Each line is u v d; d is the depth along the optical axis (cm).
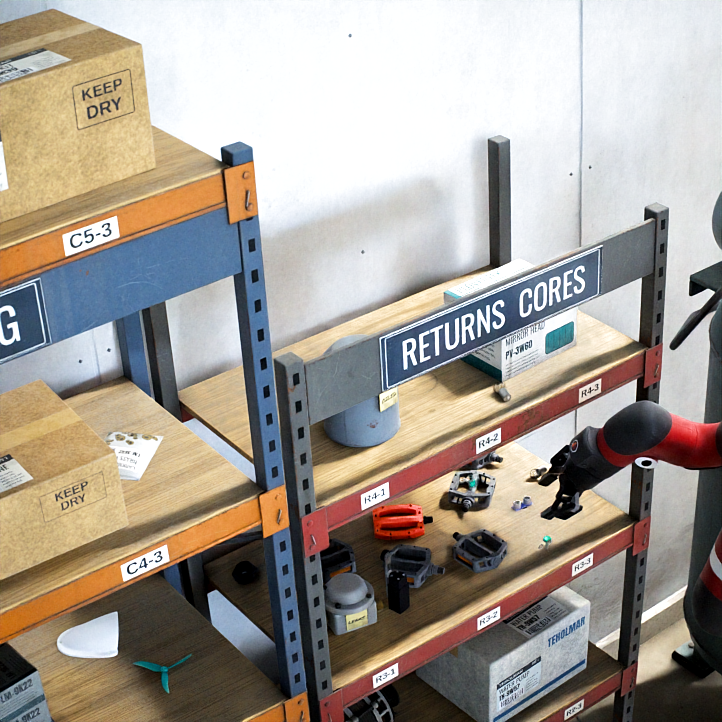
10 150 188.7
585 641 319.4
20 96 186.3
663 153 339.5
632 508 302.5
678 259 359.2
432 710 316.3
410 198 296.4
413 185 295.4
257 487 234.0
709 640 356.6
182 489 234.5
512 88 301.2
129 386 262.5
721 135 350.5
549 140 314.1
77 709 256.2
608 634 409.6
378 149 286.0
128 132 199.3
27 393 235.3
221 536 231.0
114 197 197.1
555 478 277.7
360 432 254.6
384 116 283.5
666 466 392.6
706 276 311.2
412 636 275.6
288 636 249.8
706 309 305.3
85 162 196.9
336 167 281.4
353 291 297.2
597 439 260.1
